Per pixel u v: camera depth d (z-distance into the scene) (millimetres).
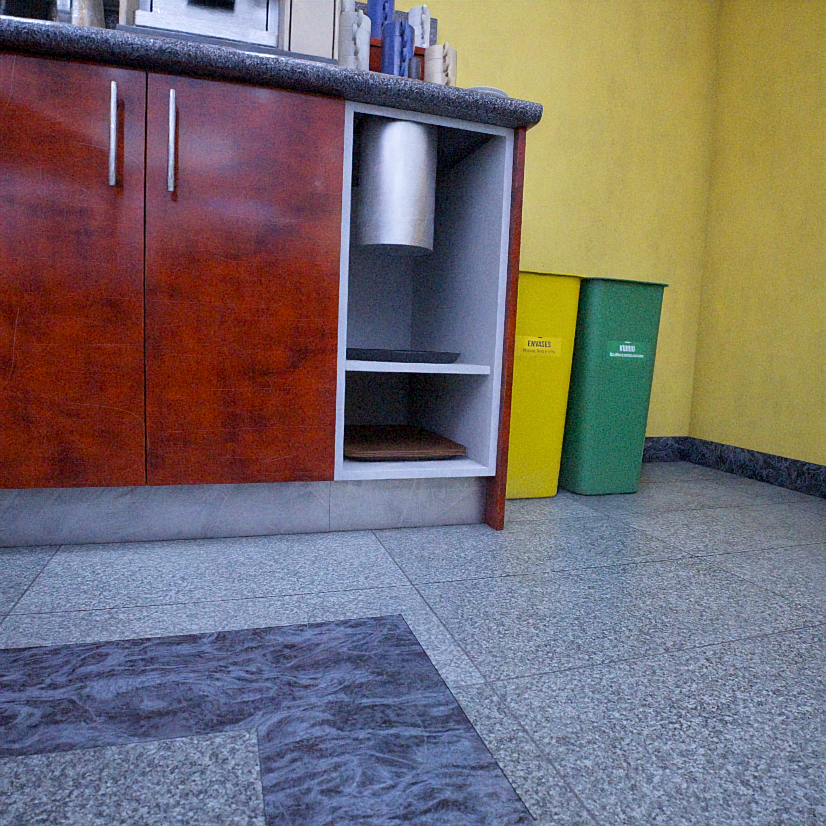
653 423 2191
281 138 1057
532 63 1869
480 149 1334
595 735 603
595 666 741
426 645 781
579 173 1969
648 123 2028
